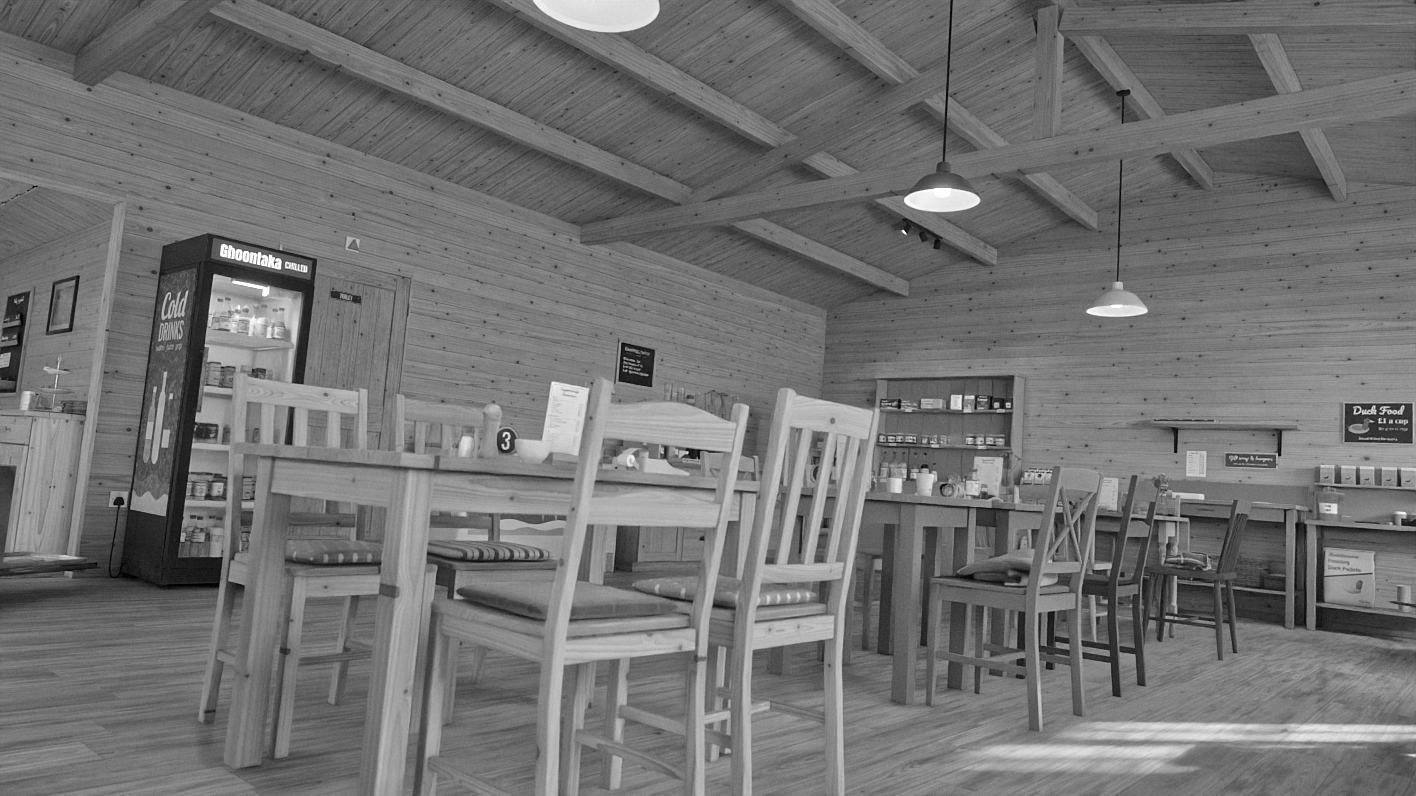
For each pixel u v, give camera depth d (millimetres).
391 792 1814
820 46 5718
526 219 7301
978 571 3411
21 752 2182
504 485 2030
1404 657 5724
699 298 8841
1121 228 8499
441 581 2761
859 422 2262
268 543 2234
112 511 5134
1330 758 3045
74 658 3156
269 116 5759
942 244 9008
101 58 4720
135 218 5232
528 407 7301
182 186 5418
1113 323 8444
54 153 4944
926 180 4227
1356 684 4571
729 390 9166
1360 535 7041
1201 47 5714
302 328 5301
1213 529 7725
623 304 8087
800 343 10082
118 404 5161
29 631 3538
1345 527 7107
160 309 5226
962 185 4170
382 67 5283
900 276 9719
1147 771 2728
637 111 6175
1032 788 2480
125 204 5168
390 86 5324
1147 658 4918
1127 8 5032
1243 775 2761
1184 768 2791
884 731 2971
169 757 2223
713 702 2514
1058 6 5284
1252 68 5820
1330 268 7415
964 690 3719
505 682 3269
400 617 1832
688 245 8346
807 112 6429
